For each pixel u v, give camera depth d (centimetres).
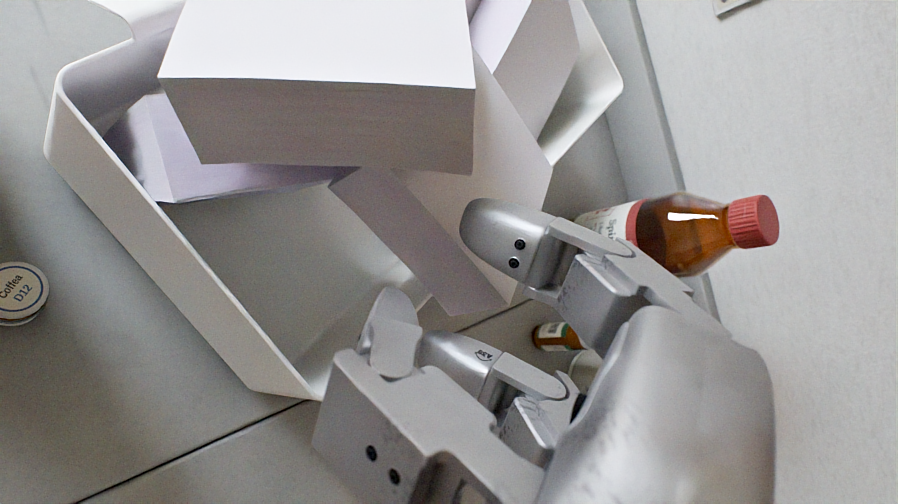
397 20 18.1
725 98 46.3
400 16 18.3
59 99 18.9
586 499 9.3
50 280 24.3
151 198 20.0
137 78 24.5
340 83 16.1
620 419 10.4
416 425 11.8
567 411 18.9
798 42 41.6
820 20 40.3
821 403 46.4
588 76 42.1
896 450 43.1
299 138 17.6
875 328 42.3
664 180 50.0
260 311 29.6
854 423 44.9
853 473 45.8
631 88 50.2
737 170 46.9
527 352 41.8
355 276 33.4
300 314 30.9
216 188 20.0
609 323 15.8
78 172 23.0
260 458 28.7
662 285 15.8
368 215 22.6
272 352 22.2
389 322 15.1
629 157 52.0
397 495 11.8
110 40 27.1
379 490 12.2
